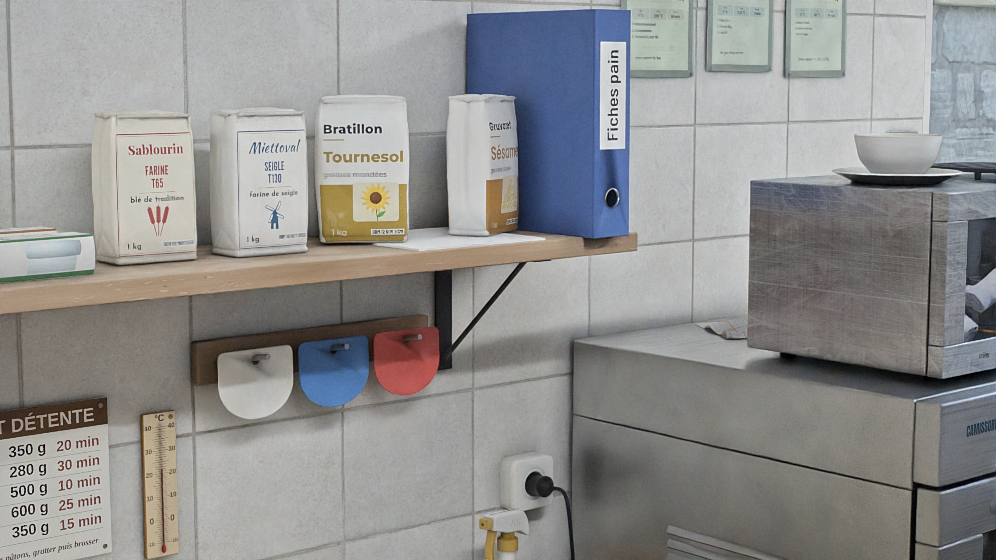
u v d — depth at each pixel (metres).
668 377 2.571
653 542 2.625
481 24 2.504
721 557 2.514
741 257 3.005
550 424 2.735
